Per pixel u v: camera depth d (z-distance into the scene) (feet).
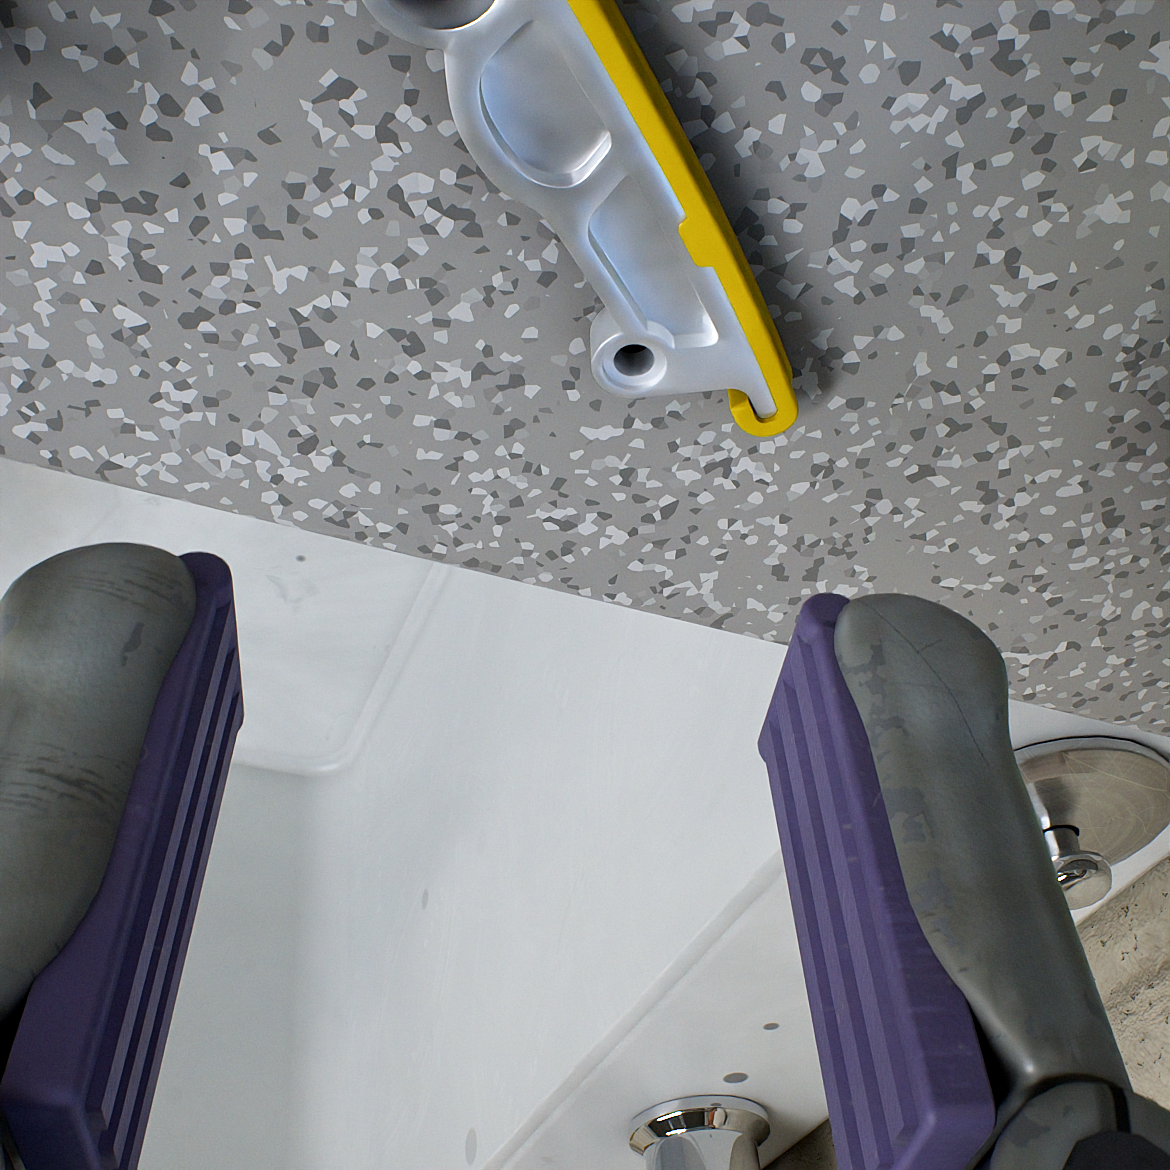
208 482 0.688
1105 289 0.640
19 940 0.214
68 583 0.268
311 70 0.535
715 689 1.397
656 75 0.547
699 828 1.374
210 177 0.566
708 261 0.576
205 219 0.580
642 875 1.473
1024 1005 0.228
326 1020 2.474
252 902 2.579
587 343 0.641
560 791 1.731
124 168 0.560
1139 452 0.718
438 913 2.093
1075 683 0.862
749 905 1.301
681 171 0.544
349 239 0.592
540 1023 1.654
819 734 0.276
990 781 0.265
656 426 0.682
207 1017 2.413
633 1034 1.493
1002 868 0.249
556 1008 1.618
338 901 2.611
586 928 1.581
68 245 0.584
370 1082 2.259
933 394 0.679
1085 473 0.727
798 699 0.292
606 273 0.582
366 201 0.579
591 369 0.653
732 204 0.592
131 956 0.224
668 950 1.387
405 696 2.501
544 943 1.688
